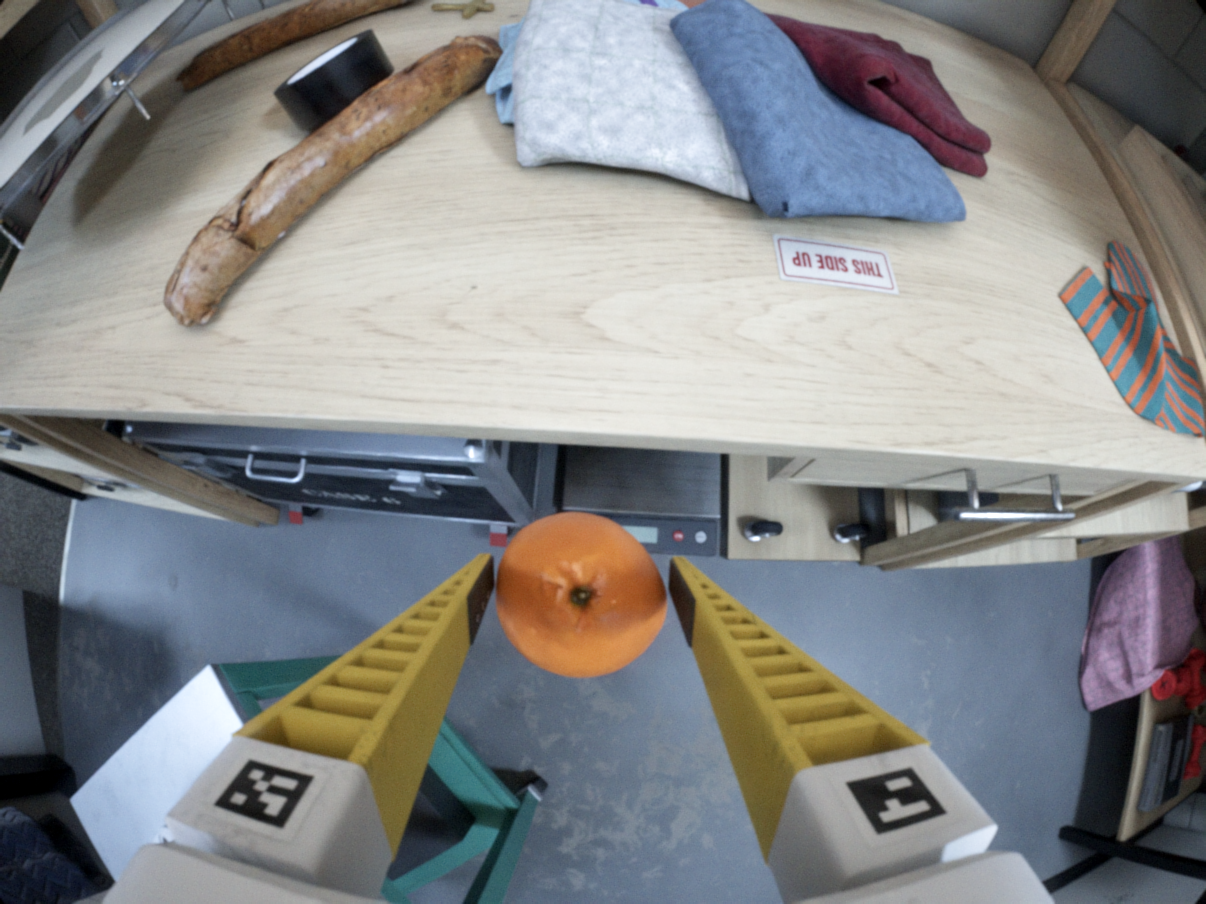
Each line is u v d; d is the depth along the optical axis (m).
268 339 0.296
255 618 1.033
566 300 0.300
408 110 0.325
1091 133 0.395
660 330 0.294
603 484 1.088
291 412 0.280
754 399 0.282
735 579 1.071
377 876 0.059
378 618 1.044
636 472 1.095
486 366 0.287
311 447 0.569
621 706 0.995
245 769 0.056
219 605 1.038
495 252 0.311
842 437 0.275
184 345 0.297
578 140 0.298
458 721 0.982
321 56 0.331
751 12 0.266
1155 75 0.331
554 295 0.301
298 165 0.294
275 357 0.292
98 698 0.931
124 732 0.910
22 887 0.250
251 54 0.405
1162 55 0.288
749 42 0.261
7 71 0.320
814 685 0.093
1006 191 0.346
